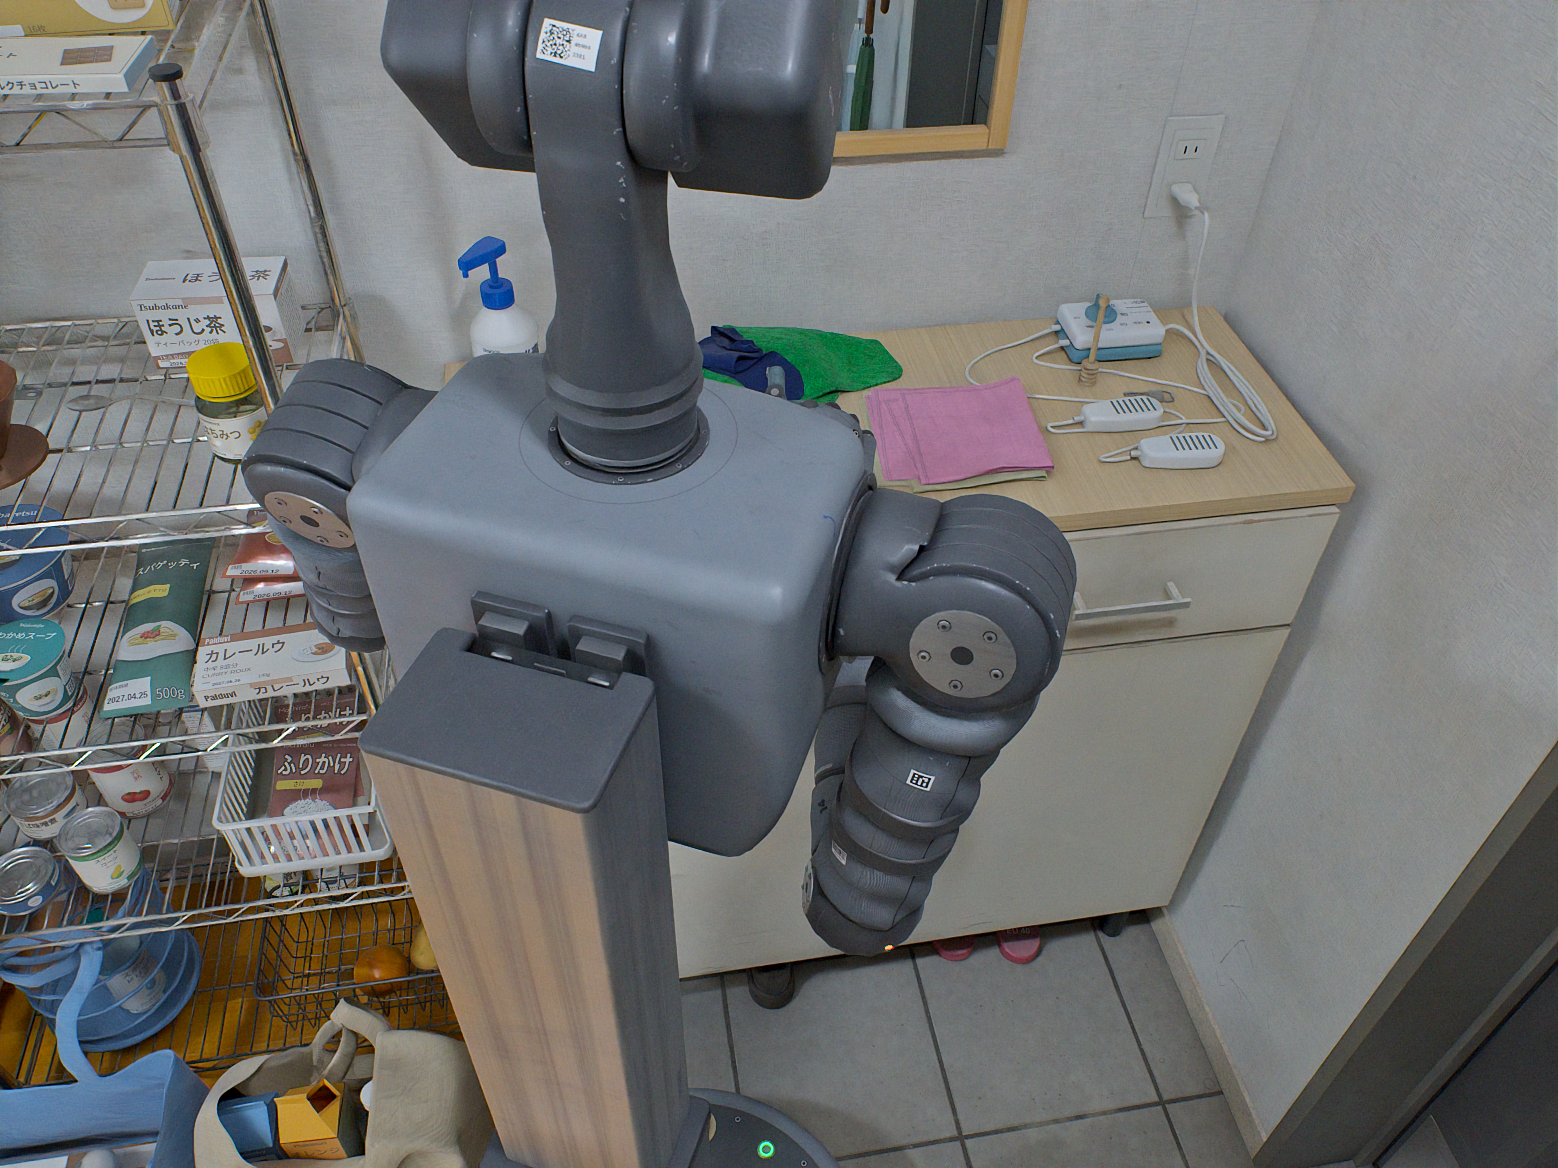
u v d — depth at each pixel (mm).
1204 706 1473
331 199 1246
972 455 1271
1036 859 1651
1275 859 1560
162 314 1151
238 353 1049
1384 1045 1414
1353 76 1243
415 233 1286
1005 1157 1688
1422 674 1233
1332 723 1401
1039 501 1233
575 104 461
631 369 542
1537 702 1080
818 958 1901
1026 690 598
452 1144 1502
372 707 1238
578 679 578
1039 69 1281
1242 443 1312
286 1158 1546
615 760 526
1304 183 1346
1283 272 1405
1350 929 1408
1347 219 1277
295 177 1224
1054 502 1232
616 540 552
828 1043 1800
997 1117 1728
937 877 1639
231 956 1878
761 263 1382
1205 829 1747
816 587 564
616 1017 636
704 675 574
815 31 467
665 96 452
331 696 1584
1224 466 1282
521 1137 807
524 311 1269
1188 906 1829
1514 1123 1393
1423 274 1170
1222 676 1437
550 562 555
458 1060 1585
